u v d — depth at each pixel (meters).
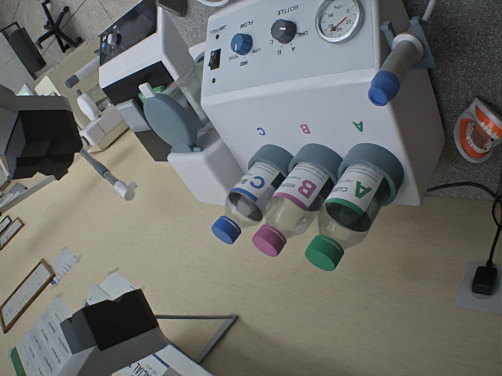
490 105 0.434
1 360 0.974
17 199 1.597
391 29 0.334
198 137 0.695
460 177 0.561
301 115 0.472
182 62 0.841
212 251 0.894
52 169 0.092
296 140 0.514
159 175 1.453
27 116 0.078
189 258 0.919
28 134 0.076
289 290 0.676
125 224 1.268
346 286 0.614
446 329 0.446
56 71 2.008
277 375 0.541
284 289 0.684
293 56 0.446
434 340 0.445
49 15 2.727
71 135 0.085
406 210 0.670
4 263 1.727
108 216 1.408
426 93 0.449
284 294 0.675
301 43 0.436
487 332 0.401
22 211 2.391
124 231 1.229
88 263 1.186
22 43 2.493
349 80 0.385
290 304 0.648
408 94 0.406
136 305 0.074
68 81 1.102
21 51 2.614
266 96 0.486
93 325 0.065
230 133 0.603
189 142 0.627
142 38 0.861
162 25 0.799
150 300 0.862
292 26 0.440
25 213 2.285
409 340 0.469
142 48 0.877
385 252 0.624
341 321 0.563
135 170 1.657
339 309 0.584
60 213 1.801
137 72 0.919
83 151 1.338
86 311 0.066
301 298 0.646
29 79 4.250
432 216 0.622
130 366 0.477
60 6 2.685
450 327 0.445
